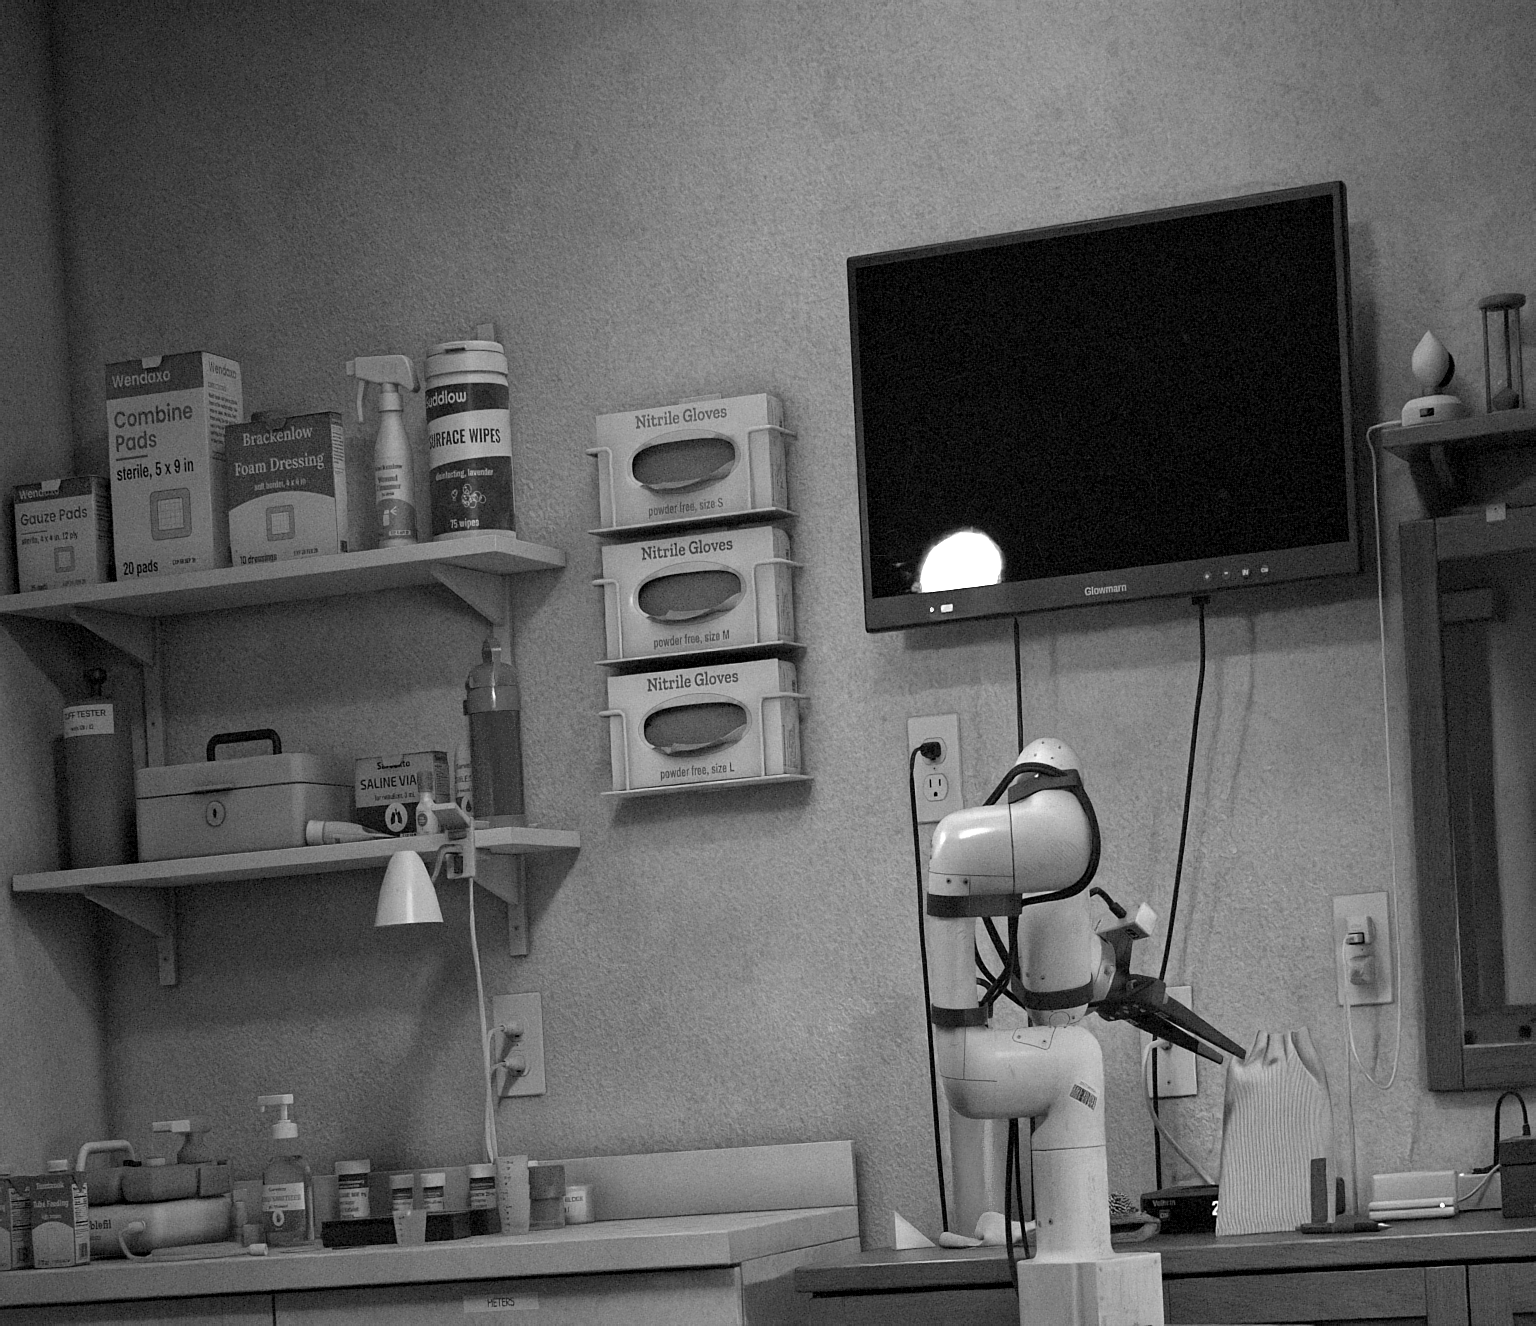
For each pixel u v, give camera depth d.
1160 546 4.782
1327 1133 4.535
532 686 5.201
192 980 5.386
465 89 5.226
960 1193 4.836
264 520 5.120
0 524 5.255
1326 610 4.823
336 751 5.305
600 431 5.080
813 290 5.055
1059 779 4.157
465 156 5.227
